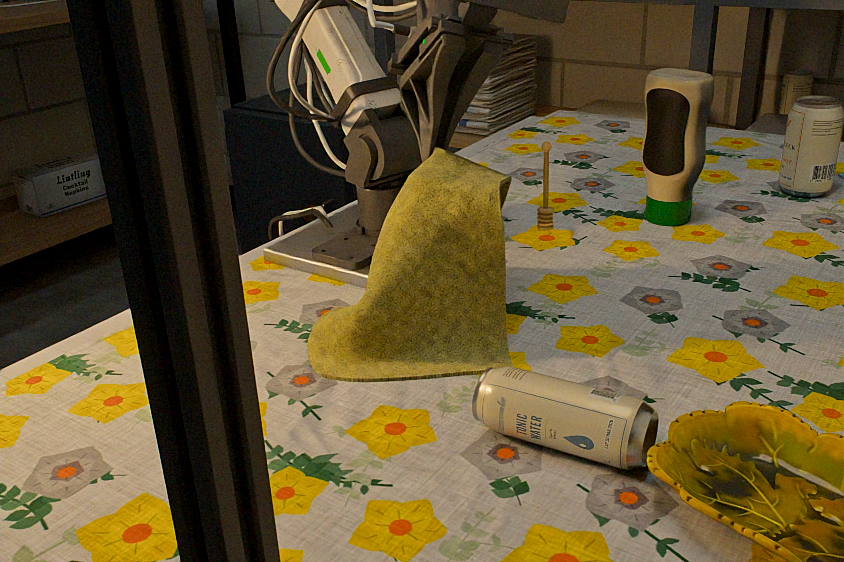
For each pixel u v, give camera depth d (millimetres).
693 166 1029
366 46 983
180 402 210
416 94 799
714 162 1294
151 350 209
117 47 174
